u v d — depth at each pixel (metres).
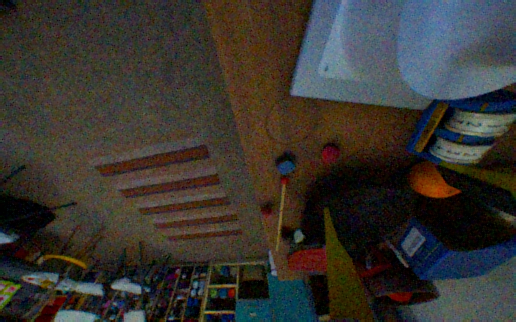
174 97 0.948
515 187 0.056
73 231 1.846
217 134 1.091
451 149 0.181
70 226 1.935
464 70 0.097
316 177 0.274
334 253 0.077
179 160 1.237
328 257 0.077
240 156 1.199
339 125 0.215
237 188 1.417
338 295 0.061
